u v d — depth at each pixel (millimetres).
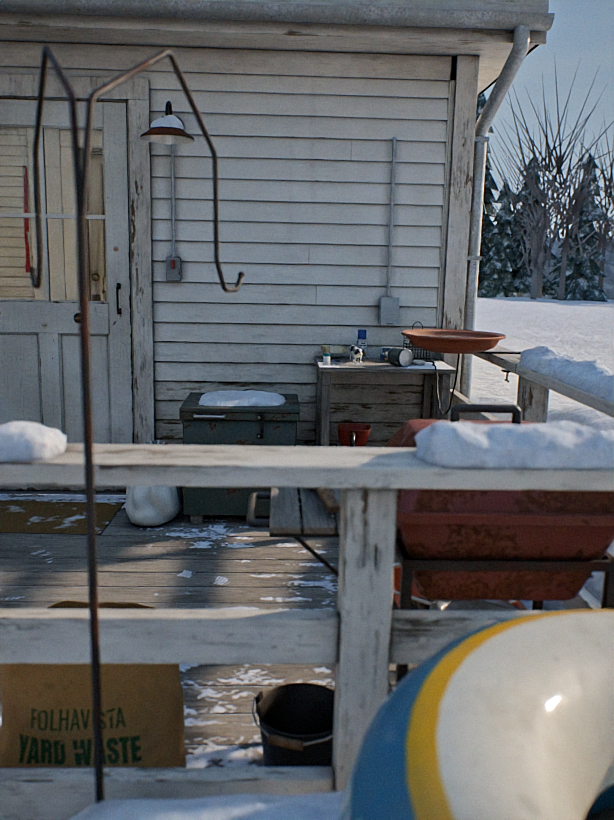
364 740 825
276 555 3237
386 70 3715
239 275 1443
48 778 1360
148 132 3458
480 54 3682
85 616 1304
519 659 875
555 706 831
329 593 2872
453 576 1604
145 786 1364
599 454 1243
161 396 3982
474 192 3861
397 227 3871
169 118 3482
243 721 2051
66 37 3554
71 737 1517
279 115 3749
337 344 3965
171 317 3906
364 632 1303
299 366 3987
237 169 3782
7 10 3254
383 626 1302
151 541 3370
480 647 901
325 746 1682
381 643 1308
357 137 3771
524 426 1264
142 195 3763
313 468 1218
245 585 2925
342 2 3353
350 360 3791
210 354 3951
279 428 3514
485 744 732
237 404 3539
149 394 3953
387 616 1299
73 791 1360
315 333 3954
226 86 3704
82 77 3650
